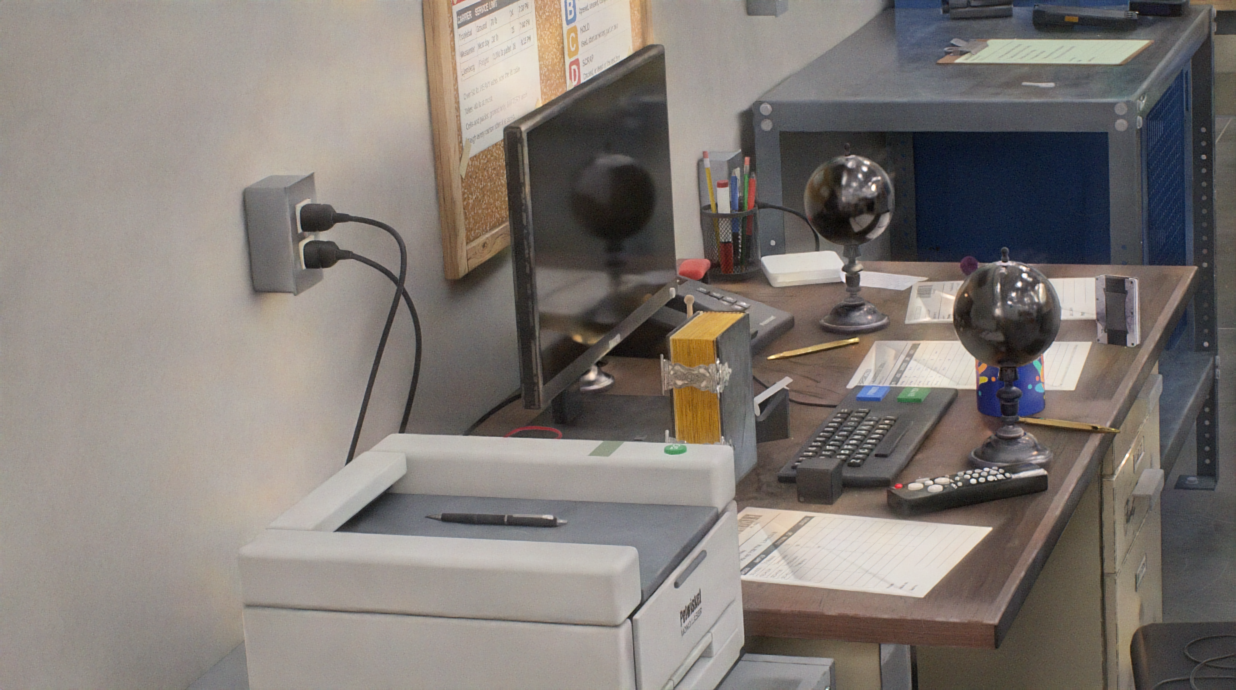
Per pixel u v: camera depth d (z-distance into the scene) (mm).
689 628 2724
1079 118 4604
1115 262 4644
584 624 2567
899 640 2905
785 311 4062
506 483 2880
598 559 2561
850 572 3027
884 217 3890
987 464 3320
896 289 4141
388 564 2604
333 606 2633
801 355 3834
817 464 3252
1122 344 3788
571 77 3962
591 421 3566
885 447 3376
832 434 3443
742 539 3147
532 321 3279
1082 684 3950
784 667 2893
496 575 2574
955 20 5406
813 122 4739
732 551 2851
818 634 2930
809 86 4853
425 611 2605
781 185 4780
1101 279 3784
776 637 2946
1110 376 3658
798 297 4132
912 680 2951
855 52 5141
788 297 4135
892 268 4260
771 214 4799
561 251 3352
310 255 3077
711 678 2794
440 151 3543
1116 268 4179
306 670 2658
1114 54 4945
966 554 3060
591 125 3437
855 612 2916
